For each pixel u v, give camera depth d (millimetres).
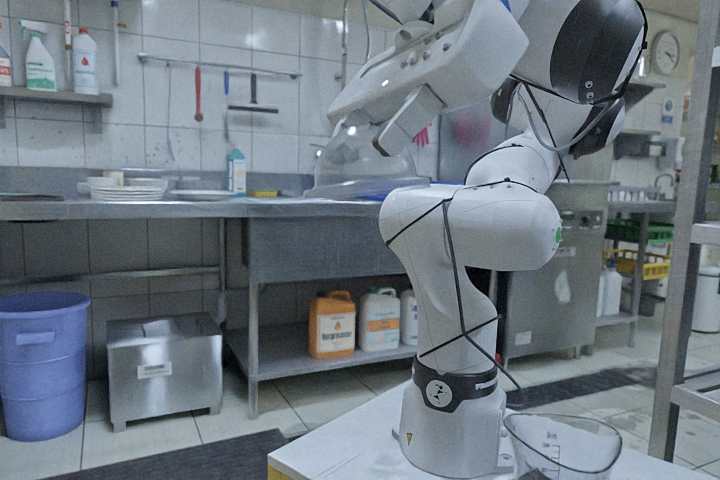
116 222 2377
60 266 2301
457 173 2913
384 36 2846
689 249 1096
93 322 2394
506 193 643
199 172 2495
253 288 2015
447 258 689
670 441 1165
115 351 1913
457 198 669
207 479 1687
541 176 784
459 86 322
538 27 468
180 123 2440
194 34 2413
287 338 2525
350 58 2775
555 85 488
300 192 2739
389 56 437
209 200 1950
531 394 2441
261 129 2615
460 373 684
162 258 2490
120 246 2399
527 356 2938
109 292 2406
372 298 2360
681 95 4051
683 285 1109
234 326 2698
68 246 2304
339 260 2141
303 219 2044
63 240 2292
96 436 1938
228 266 2639
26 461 1764
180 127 2443
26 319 1794
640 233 3053
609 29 441
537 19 467
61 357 1882
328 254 2114
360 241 2172
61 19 2174
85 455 1811
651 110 3918
